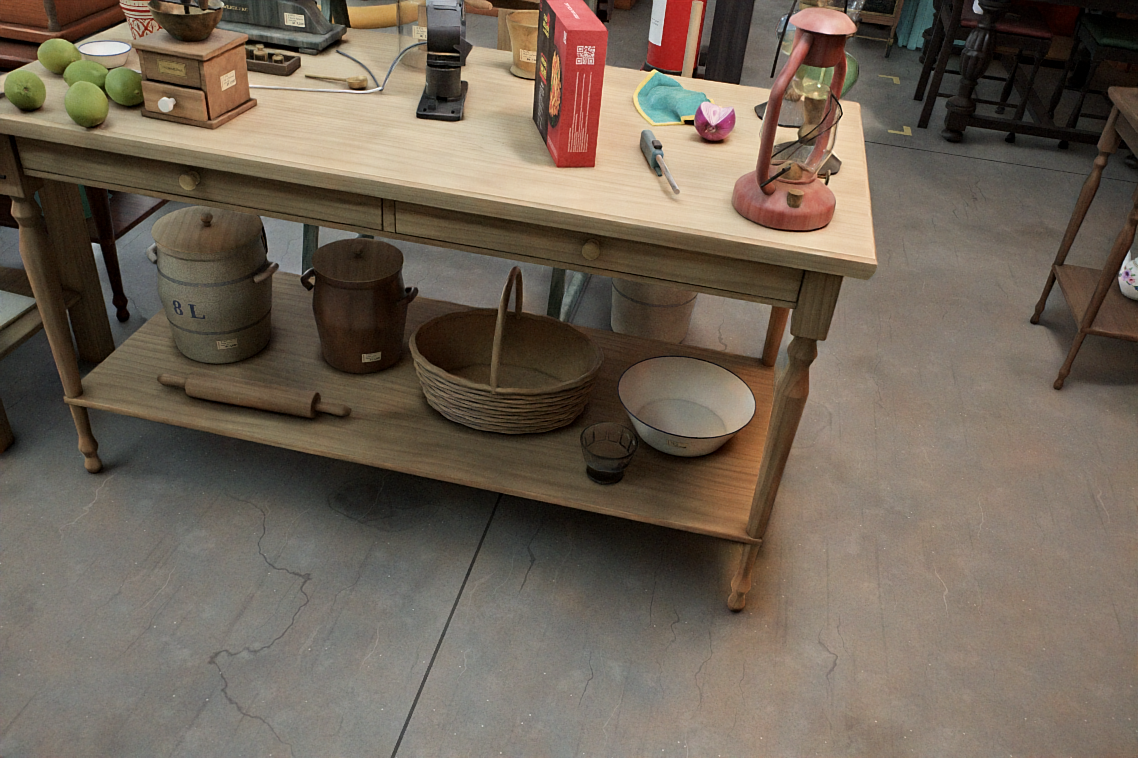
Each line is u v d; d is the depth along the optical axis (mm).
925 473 2256
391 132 1591
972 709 1718
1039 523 2144
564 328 2036
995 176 3835
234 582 1818
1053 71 5147
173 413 1897
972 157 3986
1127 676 1808
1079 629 1895
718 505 1806
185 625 1728
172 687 1622
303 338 2147
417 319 2250
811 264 1377
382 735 1580
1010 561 2037
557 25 1466
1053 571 2023
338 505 2010
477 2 1770
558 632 1784
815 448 2300
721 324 2732
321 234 2977
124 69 1566
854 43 5280
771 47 5083
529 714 1635
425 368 1879
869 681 1750
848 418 2411
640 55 4776
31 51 2120
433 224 1520
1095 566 2045
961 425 2426
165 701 1599
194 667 1657
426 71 1685
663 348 2234
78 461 2055
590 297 2796
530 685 1683
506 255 1525
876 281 3022
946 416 2452
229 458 2102
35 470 2022
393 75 1823
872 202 3524
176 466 2067
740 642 1799
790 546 2020
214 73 1519
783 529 2060
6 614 1716
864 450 2309
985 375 2626
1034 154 4078
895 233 3323
